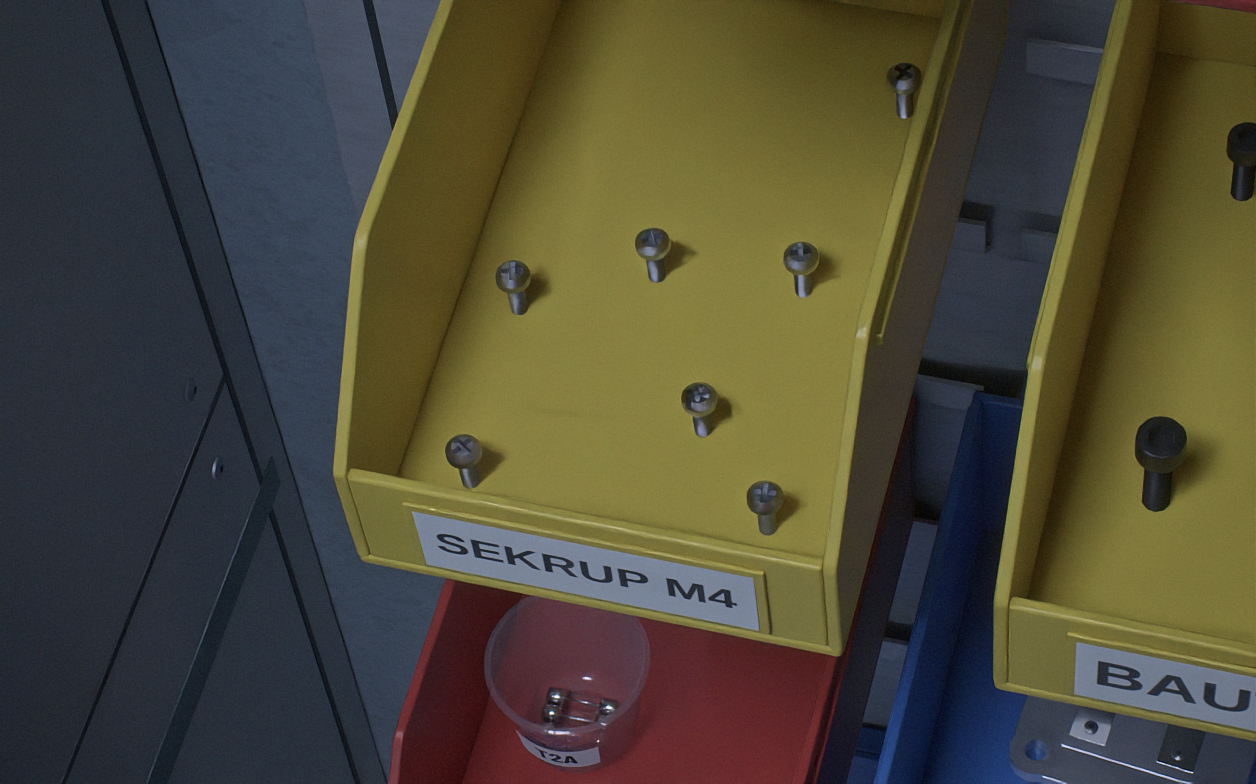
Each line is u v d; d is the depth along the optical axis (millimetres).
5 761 908
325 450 1088
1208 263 747
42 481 897
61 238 880
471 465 722
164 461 985
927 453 969
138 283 939
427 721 897
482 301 759
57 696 936
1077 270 686
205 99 940
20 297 860
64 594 927
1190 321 740
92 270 904
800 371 742
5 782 911
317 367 1045
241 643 1085
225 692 1078
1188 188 758
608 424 739
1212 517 714
